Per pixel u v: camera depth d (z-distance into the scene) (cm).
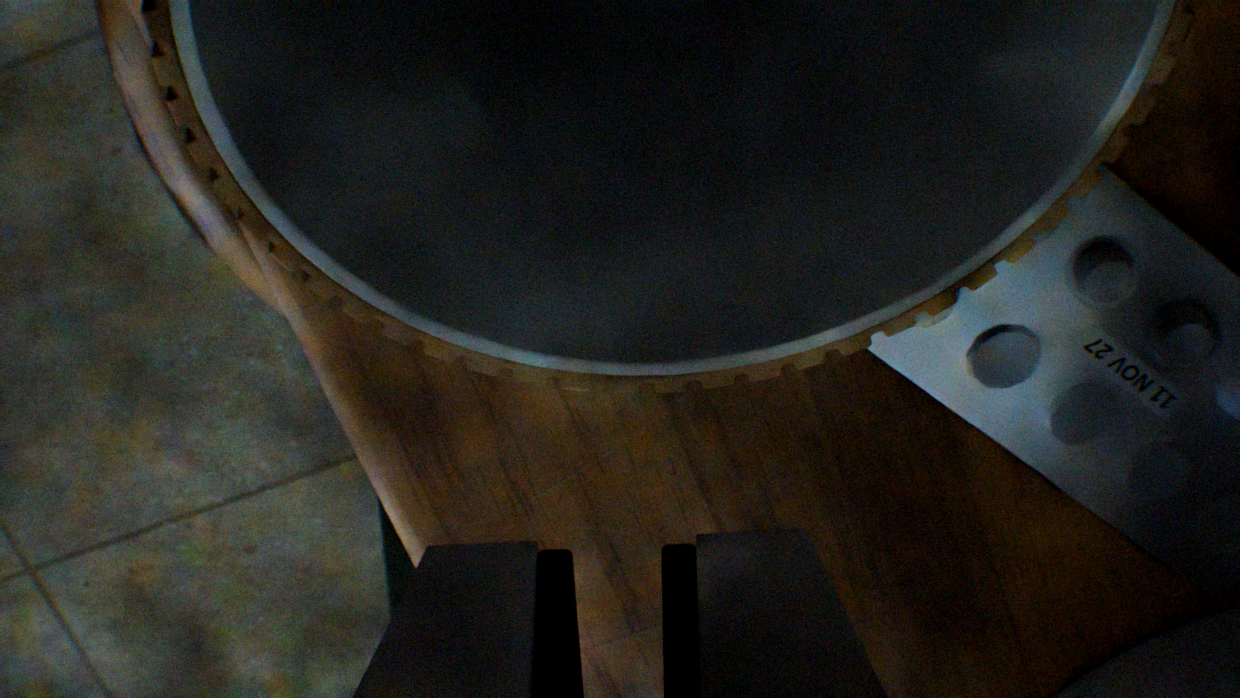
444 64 32.2
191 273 150.8
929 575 46.9
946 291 29.5
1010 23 30.3
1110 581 47.5
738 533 16.3
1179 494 46.4
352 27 31.4
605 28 33.7
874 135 31.2
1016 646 48.1
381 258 29.0
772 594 15.7
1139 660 48.1
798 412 44.5
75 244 148.7
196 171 69.7
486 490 44.6
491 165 31.3
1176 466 46.0
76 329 151.9
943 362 44.1
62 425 155.5
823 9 32.9
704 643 15.3
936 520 46.2
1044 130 29.3
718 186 31.5
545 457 44.3
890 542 46.3
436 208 30.2
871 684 14.8
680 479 45.0
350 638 167.5
